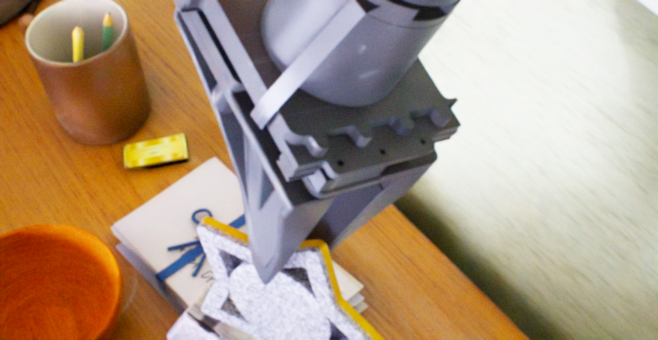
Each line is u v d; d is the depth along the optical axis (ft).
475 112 2.020
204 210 2.340
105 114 2.510
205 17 1.241
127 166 2.522
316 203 1.189
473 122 2.048
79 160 2.580
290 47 1.139
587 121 1.708
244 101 1.222
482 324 2.170
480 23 1.835
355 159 1.166
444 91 2.085
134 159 2.533
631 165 1.667
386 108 1.208
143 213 2.374
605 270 1.908
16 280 2.255
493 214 2.184
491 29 1.814
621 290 1.897
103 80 2.429
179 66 2.780
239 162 1.333
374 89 1.167
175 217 2.359
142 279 2.321
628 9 1.476
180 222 2.348
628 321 1.933
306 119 1.142
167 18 2.917
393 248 2.320
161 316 2.250
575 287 2.042
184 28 1.283
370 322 2.196
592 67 1.620
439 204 2.397
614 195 1.754
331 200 1.206
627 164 1.675
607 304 1.968
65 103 2.480
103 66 2.400
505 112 1.921
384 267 2.287
